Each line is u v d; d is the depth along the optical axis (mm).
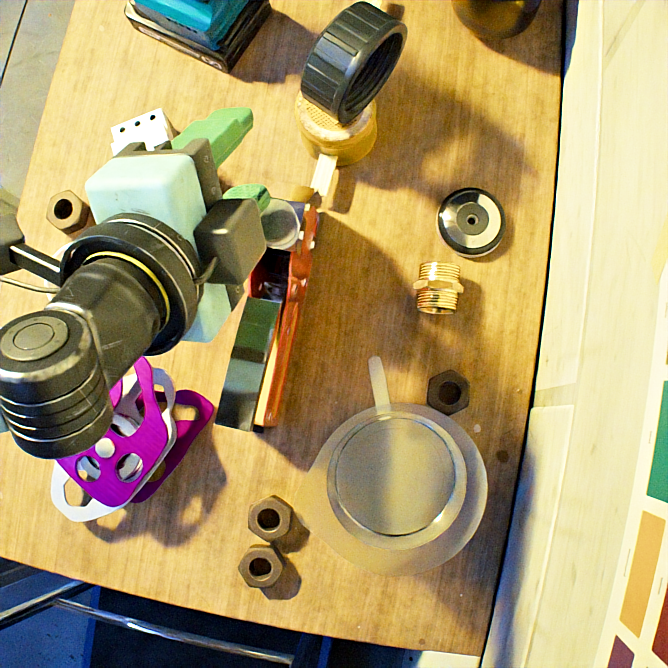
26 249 387
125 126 628
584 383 444
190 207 373
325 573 589
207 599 595
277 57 675
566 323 525
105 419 316
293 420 615
